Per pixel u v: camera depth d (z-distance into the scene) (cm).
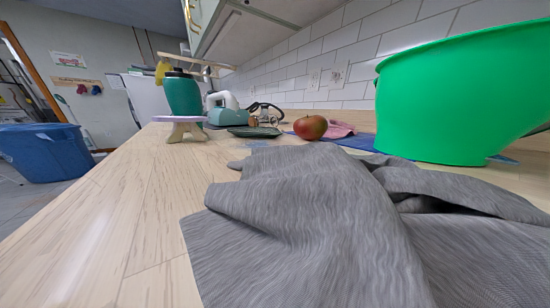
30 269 5.7
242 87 126.5
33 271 5.6
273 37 73.0
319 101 66.0
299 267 5.3
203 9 66.0
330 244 5.6
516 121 14.1
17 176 166.1
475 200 7.6
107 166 15.5
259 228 7.1
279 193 7.5
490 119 14.4
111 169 14.8
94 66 214.0
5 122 189.8
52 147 146.0
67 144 154.4
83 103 222.7
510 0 27.0
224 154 20.6
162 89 150.8
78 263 5.9
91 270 5.7
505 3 27.4
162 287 5.2
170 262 6.1
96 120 236.8
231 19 57.5
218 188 9.2
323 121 27.3
